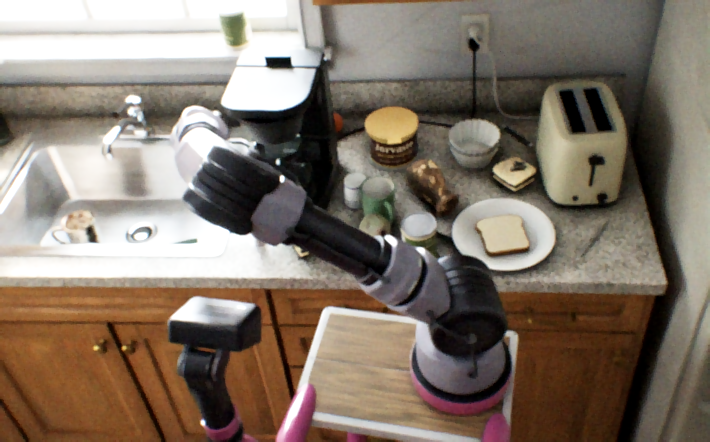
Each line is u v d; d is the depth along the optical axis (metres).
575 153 1.709
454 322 1.207
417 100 2.107
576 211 1.813
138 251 1.828
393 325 1.497
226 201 1.041
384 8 1.948
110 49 2.096
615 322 1.775
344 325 1.506
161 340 1.988
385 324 1.500
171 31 2.137
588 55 1.993
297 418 1.338
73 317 1.937
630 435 2.168
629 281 1.651
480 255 1.734
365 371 1.426
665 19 1.827
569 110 1.876
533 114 2.092
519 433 2.136
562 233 1.766
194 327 0.967
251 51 1.808
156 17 2.113
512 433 2.139
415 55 2.034
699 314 1.577
